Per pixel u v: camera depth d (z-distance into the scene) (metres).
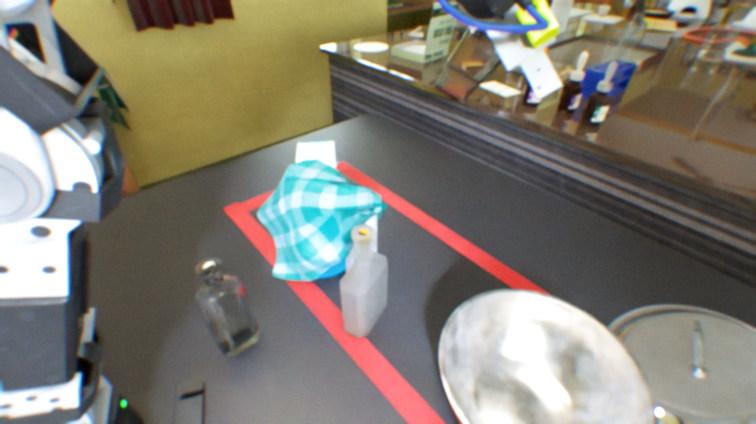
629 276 0.587
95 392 0.291
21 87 0.149
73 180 0.186
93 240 0.663
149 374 0.462
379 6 2.682
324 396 0.439
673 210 0.670
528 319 0.470
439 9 1.070
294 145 0.952
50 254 0.203
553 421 0.408
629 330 0.494
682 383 0.435
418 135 0.995
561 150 0.790
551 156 0.813
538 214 0.716
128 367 0.469
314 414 0.422
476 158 0.984
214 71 2.169
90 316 0.305
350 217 0.466
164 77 2.018
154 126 2.105
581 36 1.459
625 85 0.949
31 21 0.192
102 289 0.572
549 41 0.287
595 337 0.423
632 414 0.366
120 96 1.686
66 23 1.664
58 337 0.230
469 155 0.999
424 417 0.419
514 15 0.295
